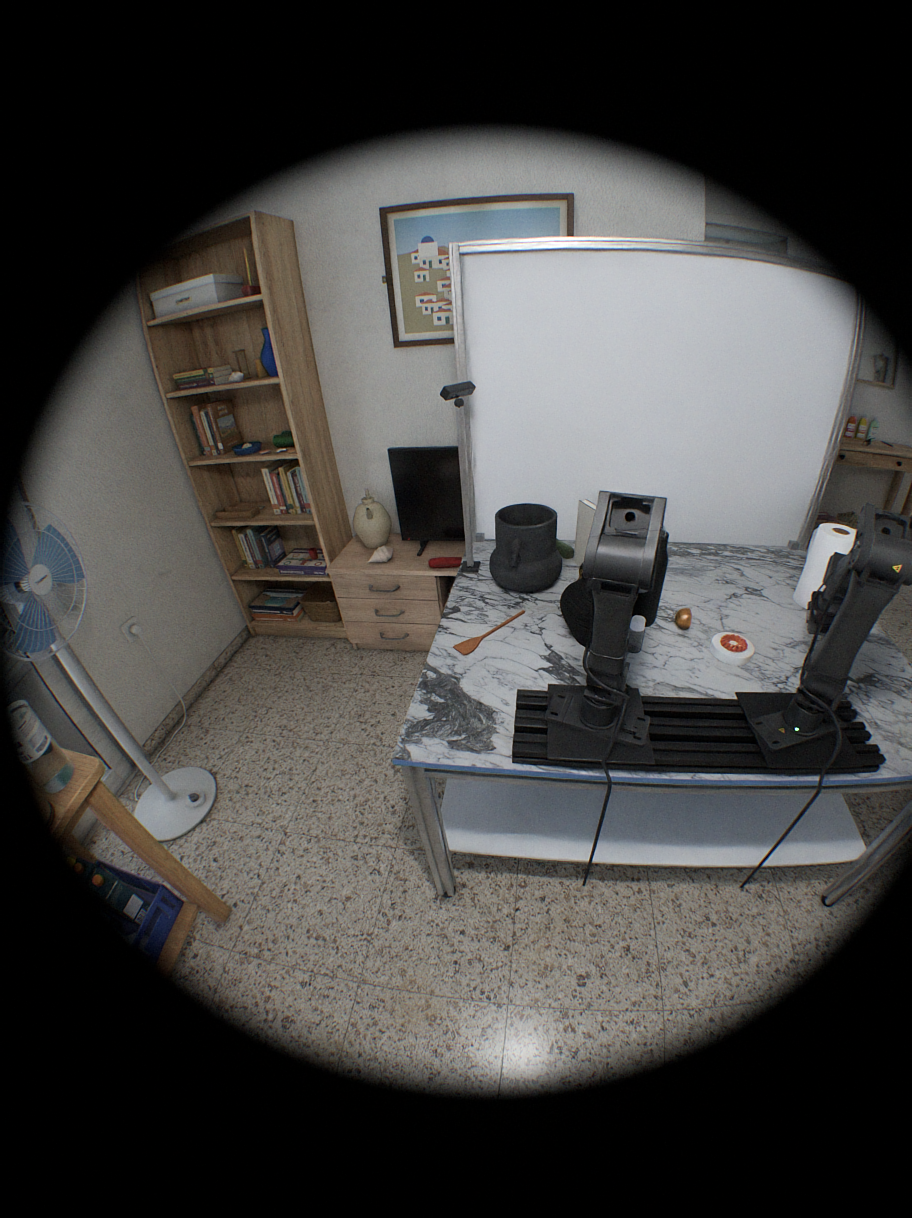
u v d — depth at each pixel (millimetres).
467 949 1095
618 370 1237
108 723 1195
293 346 1584
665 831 1125
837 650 642
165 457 1694
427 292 1569
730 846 1071
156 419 1621
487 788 1268
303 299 1611
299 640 2297
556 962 1058
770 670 960
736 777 737
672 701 848
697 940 1070
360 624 2086
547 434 1371
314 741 1724
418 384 1784
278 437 1819
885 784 732
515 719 827
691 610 1174
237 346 1731
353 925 1150
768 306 1073
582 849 1100
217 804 1479
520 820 1179
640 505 575
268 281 1371
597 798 1223
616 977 1015
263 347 1602
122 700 1529
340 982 1021
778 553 1438
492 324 1205
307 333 1673
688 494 1426
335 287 1587
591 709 761
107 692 1460
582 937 1107
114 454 1439
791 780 722
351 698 1923
